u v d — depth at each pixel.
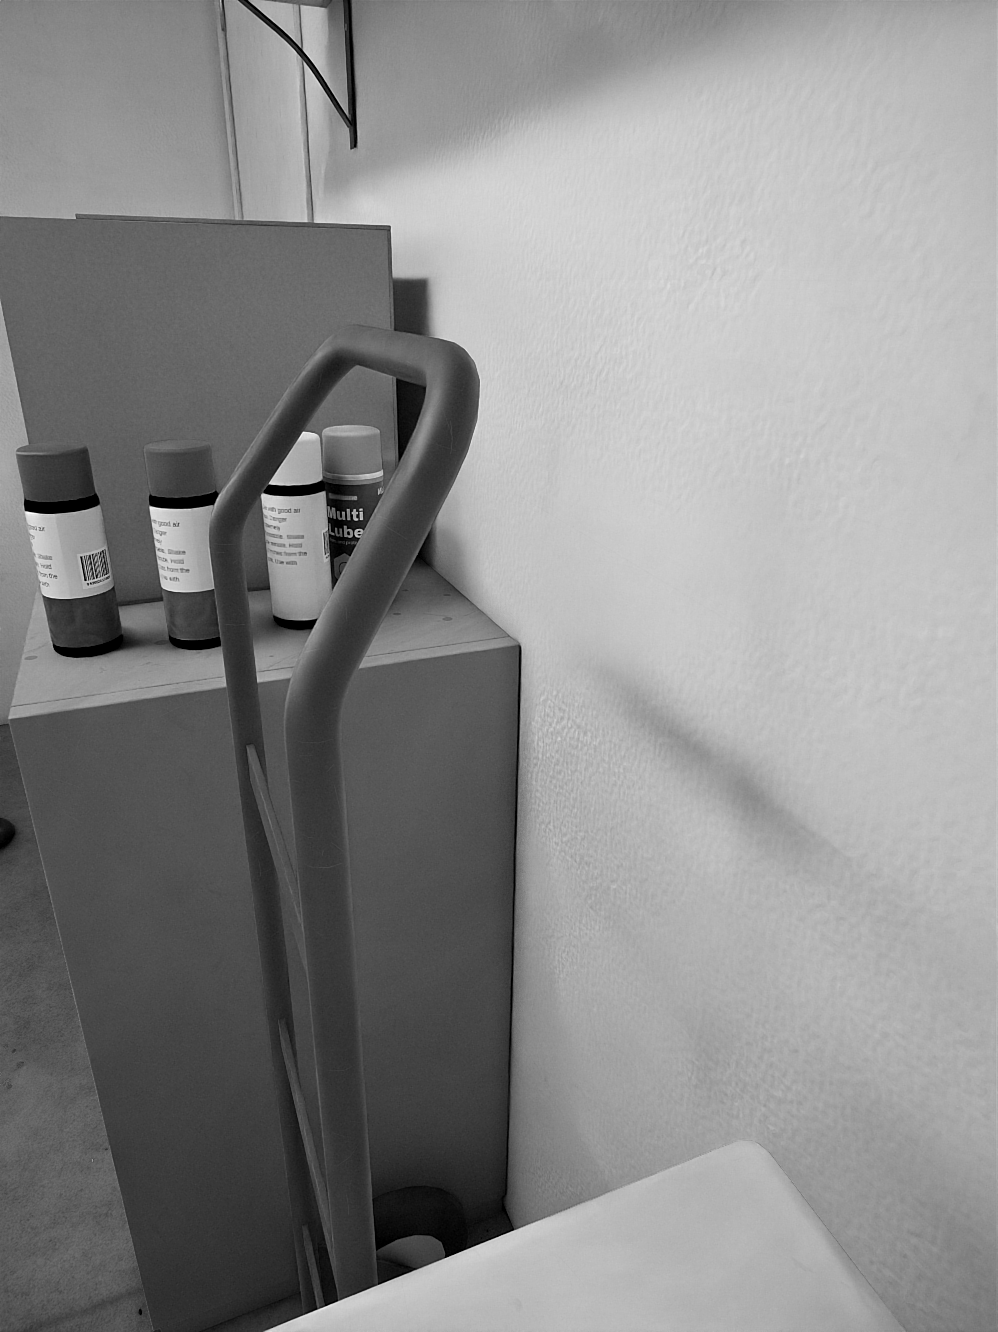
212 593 0.871
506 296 0.829
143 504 0.972
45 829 0.794
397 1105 1.101
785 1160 0.604
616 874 0.785
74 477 0.807
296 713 0.367
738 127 0.503
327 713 0.368
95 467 0.940
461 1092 1.138
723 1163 0.427
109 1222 1.253
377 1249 1.068
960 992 0.442
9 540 2.475
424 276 1.034
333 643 0.364
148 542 0.989
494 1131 1.192
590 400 0.707
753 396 0.523
